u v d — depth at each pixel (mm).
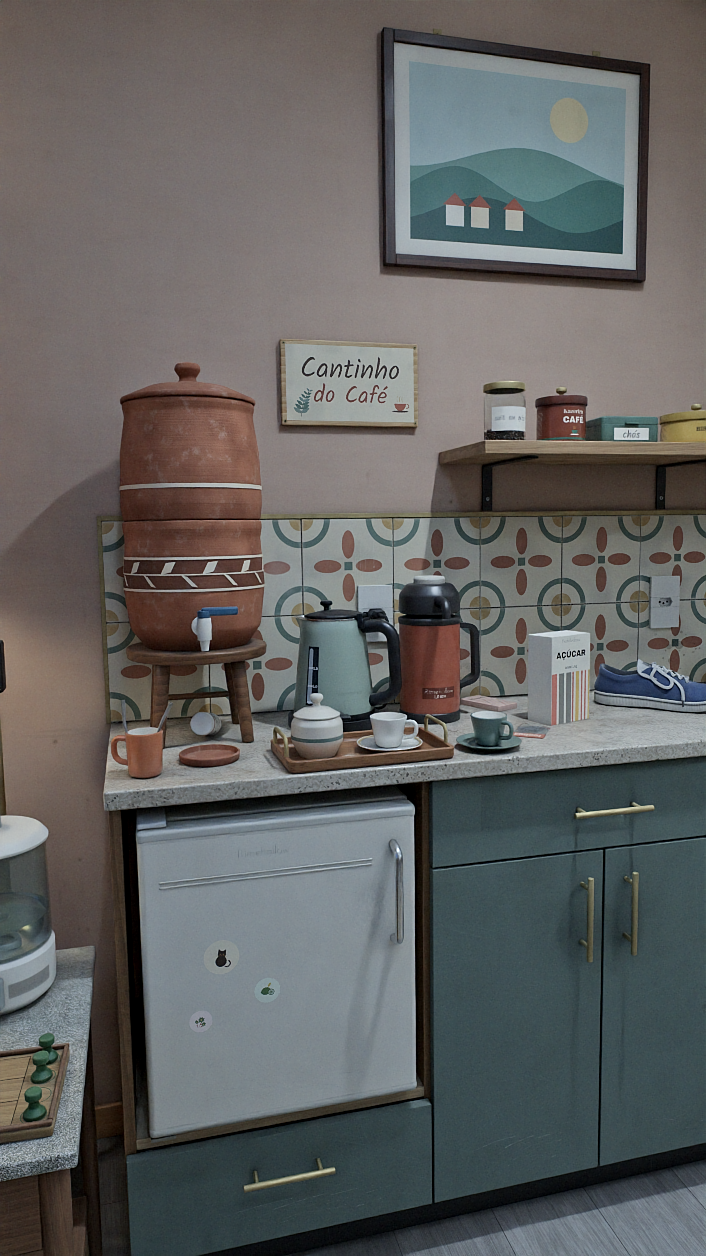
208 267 1669
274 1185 1362
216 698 1750
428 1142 1464
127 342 1646
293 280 1712
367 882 1375
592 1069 1534
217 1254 1456
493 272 1808
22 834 1217
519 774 1436
